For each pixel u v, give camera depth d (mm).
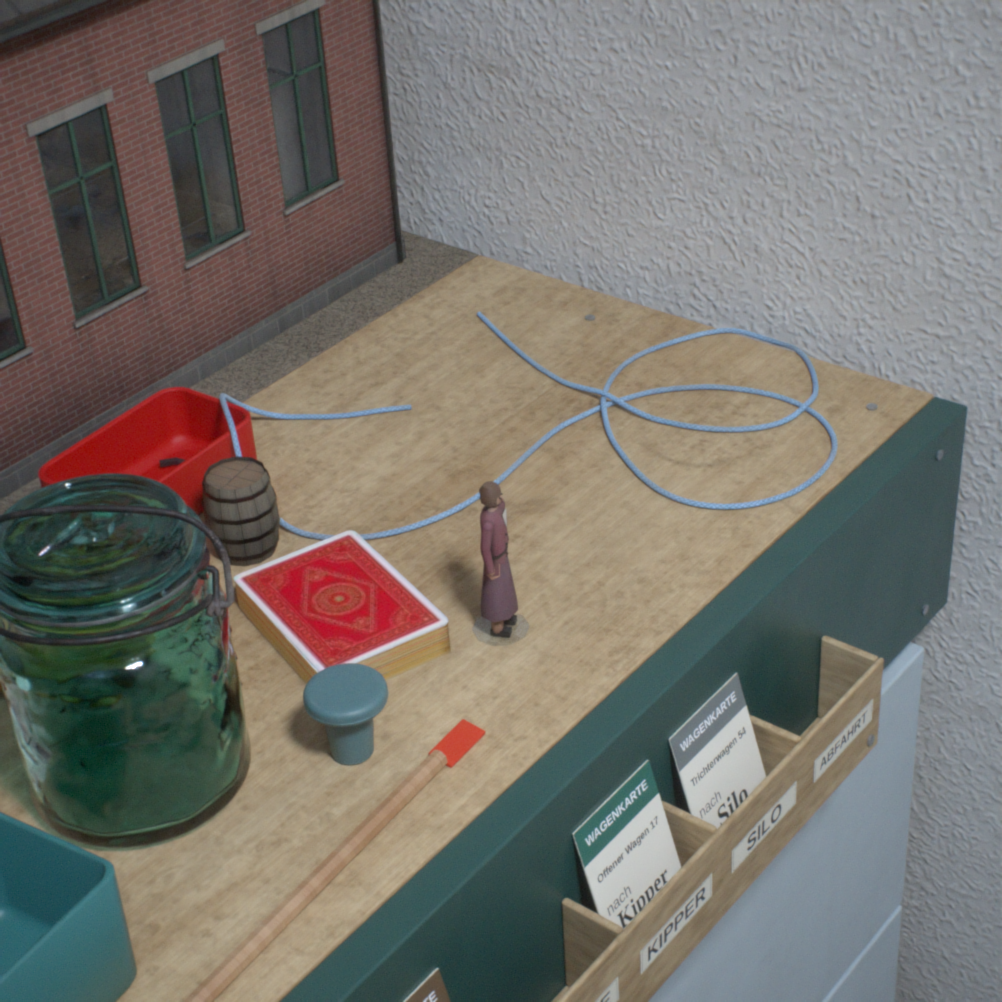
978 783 1134
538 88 1083
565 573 878
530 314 1086
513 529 910
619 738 787
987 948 1199
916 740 1148
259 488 877
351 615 834
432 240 1170
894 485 937
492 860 734
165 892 725
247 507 876
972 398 1000
